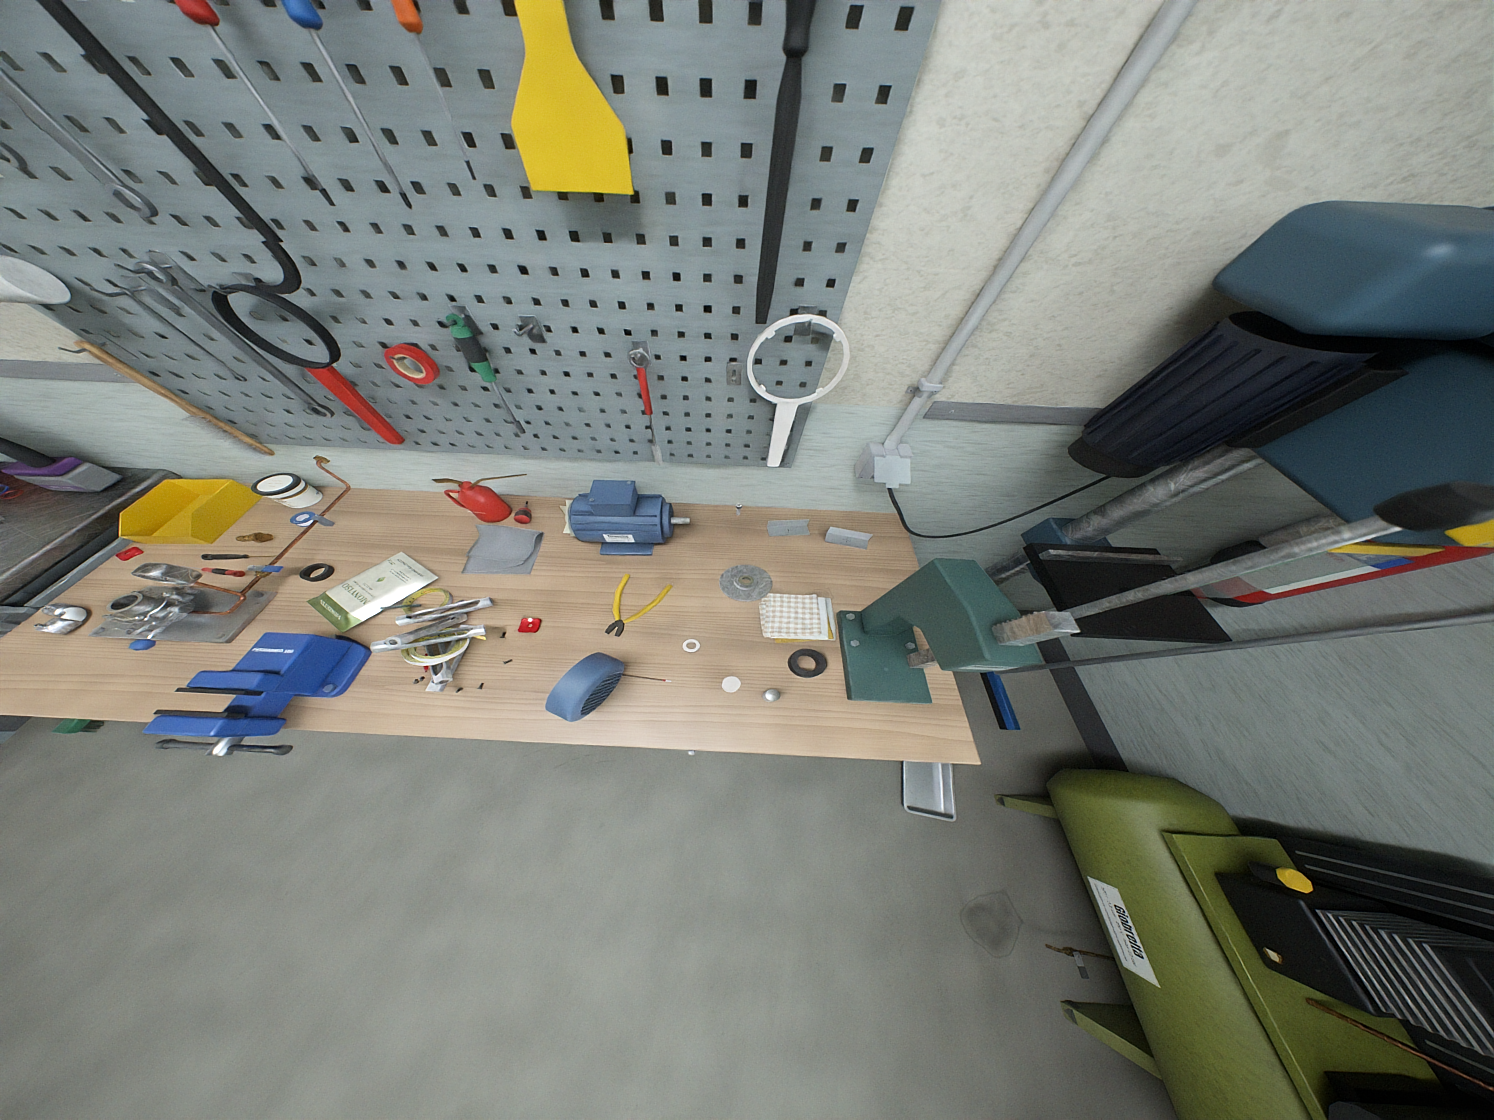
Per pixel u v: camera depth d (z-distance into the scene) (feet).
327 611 2.324
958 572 1.515
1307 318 1.088
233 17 0.944
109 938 3.362
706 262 1.402
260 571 2.413
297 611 2.376
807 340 1.669
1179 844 2.672
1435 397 1.180
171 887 3.577
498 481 2.904
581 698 1.713
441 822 3.934
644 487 2.886
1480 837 2.199
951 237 1.333
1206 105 1.030
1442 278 0.934
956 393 1.948
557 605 2.448
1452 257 0.898
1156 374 1.520
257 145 1.162
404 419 2.254
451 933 3.432
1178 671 3.697
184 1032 3.048
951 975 3.345
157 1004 3.135
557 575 2.593
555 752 4.363
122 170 1.236
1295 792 2.901
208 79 1.041
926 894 3.675
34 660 2.146
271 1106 2.842
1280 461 1.501
